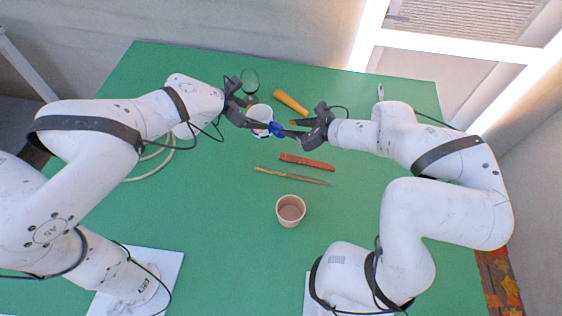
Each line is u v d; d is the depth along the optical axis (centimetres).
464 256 96.3
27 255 43.0
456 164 45.5
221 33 144.0
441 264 94.3
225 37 145.5
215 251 91.7
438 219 38.7
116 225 94.3
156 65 137.1
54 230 36.6
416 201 38.8
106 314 77.0
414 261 38.8
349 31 134.7
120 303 80.7
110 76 131.1
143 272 77.2
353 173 111.2
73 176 36.1
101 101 45.5
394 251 39.4
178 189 102.7
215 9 134.0
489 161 44.1
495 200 39.7
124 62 136.7
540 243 155.5
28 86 197.9
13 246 33.9
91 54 166.7
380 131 62.3
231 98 78.6
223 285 86.5
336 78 140.6
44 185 34.8
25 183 35.8
